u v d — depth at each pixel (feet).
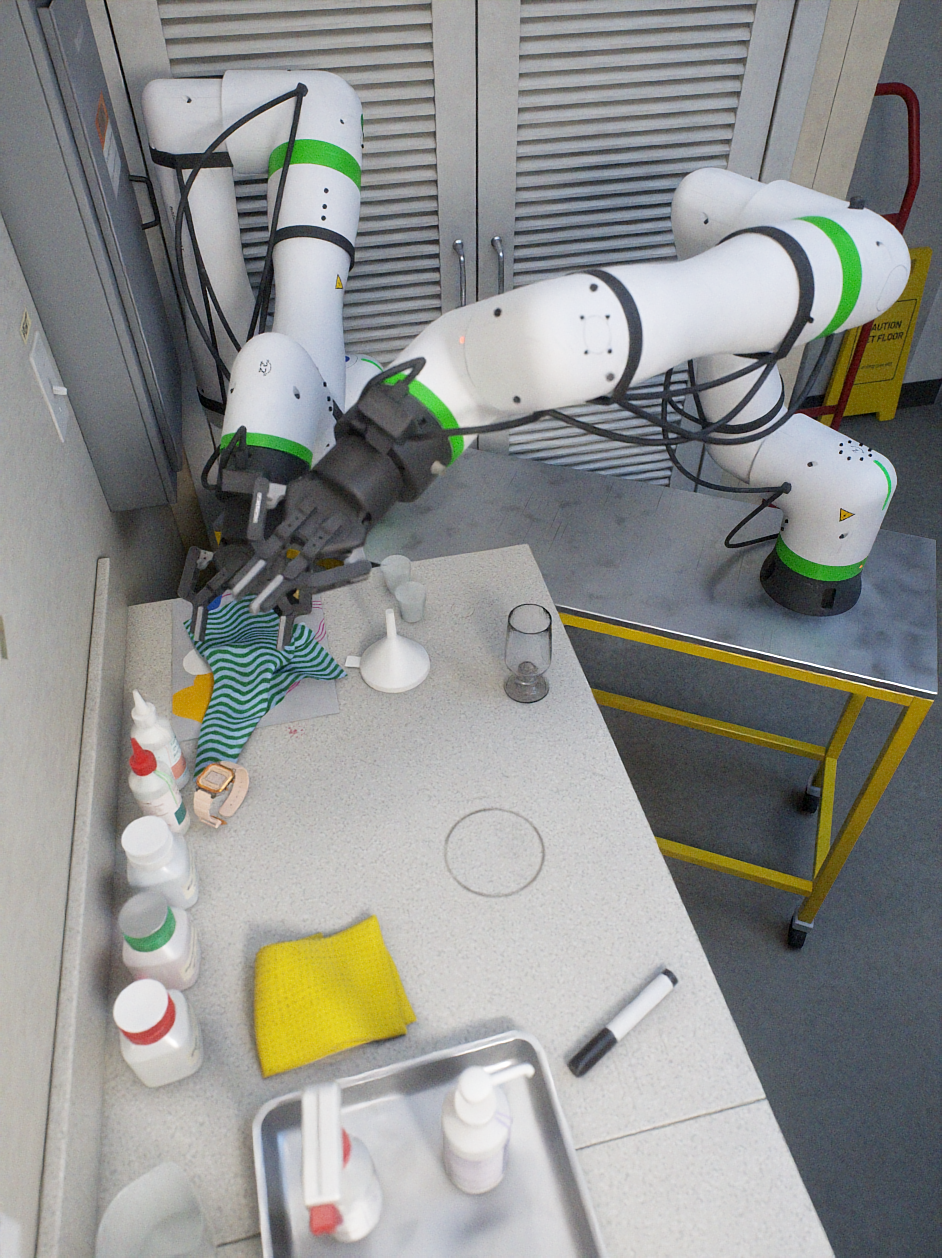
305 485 2.601
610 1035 2.737
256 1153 2.481
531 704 3.733
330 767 3.512
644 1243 2.414
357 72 4.785
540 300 2.353
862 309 3.081
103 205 3.525
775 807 6.846
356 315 5.684
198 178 4.080
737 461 4.533
